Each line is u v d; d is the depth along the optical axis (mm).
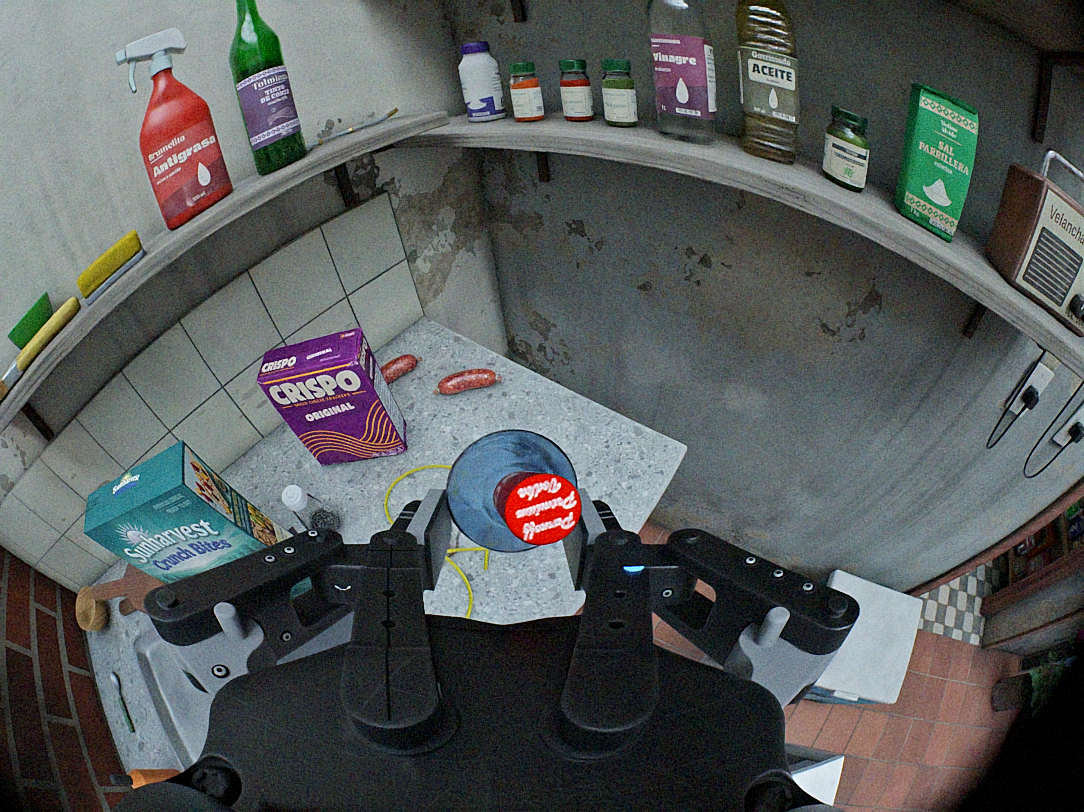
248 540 271
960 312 164
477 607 356
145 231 360
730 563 53
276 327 588
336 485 529
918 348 258
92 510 164
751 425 642
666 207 567
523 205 802
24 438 189
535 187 749
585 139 385
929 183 122
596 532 84
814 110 275
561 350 993
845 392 420
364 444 533
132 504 181
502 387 650
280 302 581
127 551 181
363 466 556
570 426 561
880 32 112
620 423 546
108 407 345
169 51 219
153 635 224
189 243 291
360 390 475
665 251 617
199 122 288
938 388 224
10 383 123
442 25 596
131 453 387
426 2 542
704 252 557
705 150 321
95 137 231
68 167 209
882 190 231
